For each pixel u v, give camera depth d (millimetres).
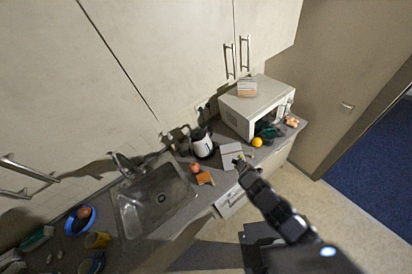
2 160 405
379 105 867
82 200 1059
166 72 573
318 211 1560
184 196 1156
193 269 1434
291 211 302
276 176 1858
